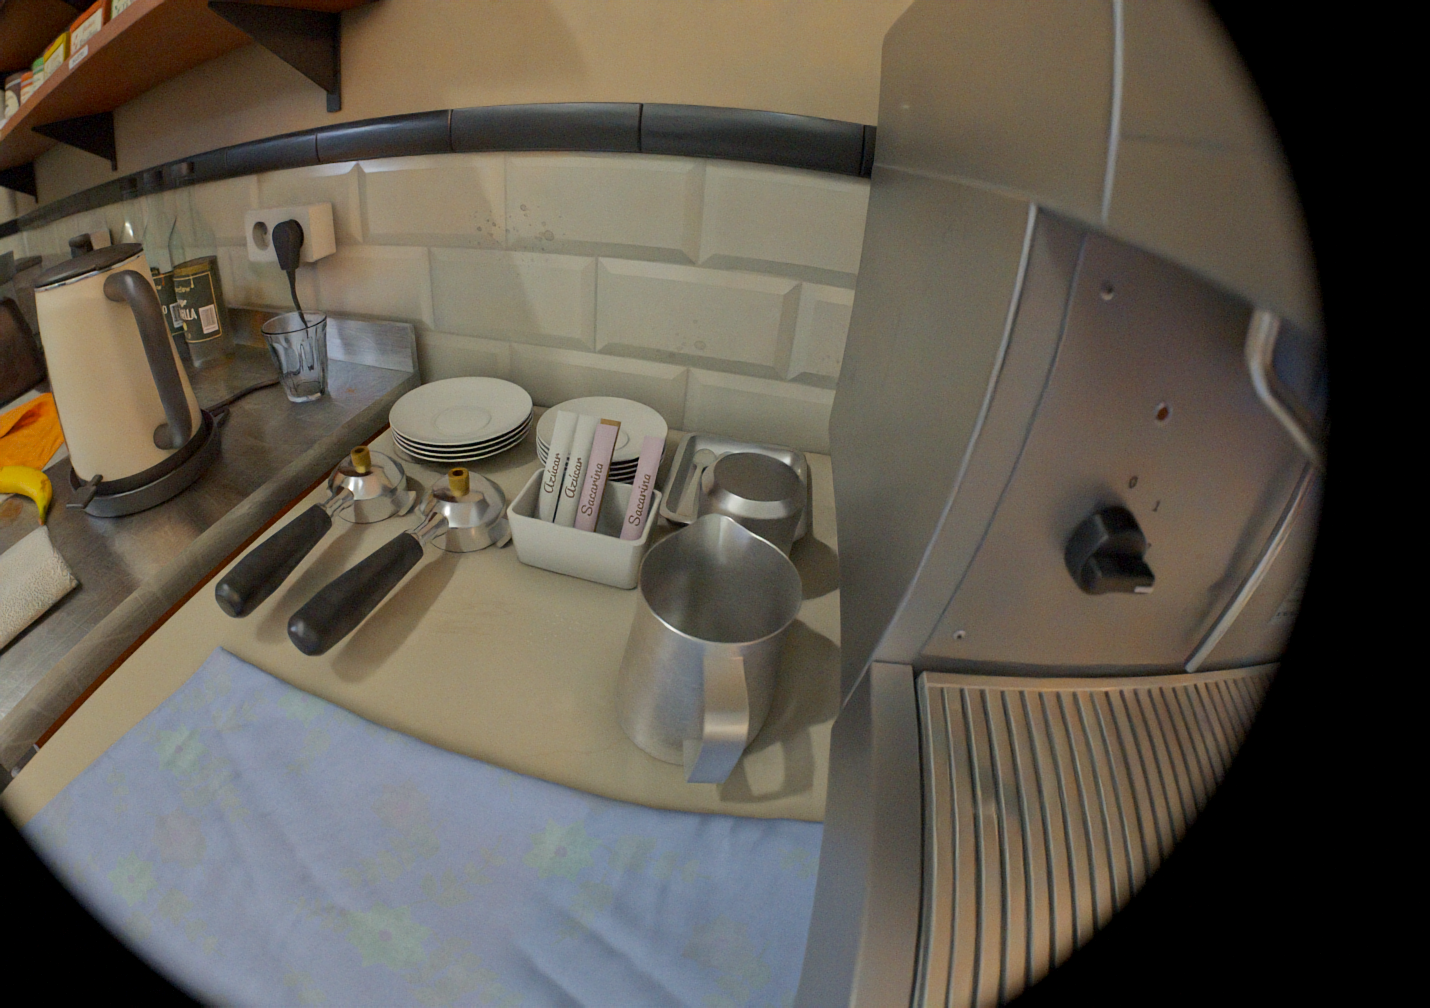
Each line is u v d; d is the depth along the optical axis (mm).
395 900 169
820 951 113
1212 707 117
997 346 136
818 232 456
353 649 312
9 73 634
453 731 267
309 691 277
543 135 484
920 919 98
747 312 510
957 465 156
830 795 184
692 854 198
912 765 150
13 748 155
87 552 310
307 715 251
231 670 268
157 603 309
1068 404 130
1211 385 105
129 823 157
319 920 150
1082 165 85
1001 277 135
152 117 628
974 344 154
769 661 225
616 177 490
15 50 548
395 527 426
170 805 179
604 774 249
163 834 161
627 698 260
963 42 154
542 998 133
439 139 515
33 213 898
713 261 501
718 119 433
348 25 486
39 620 235
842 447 377
